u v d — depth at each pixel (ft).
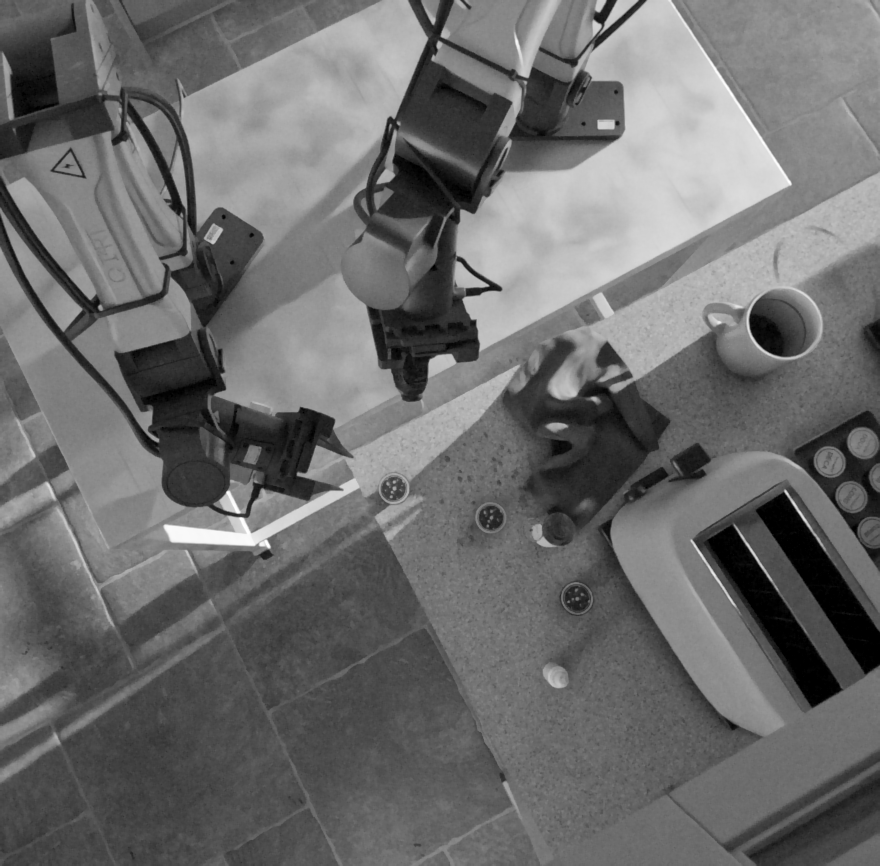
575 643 3.023
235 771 5.795
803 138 6.525
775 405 3.160
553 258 3.197
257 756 5.810
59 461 6.147
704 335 3.205
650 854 1.106
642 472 3.121
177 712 5.859
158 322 2.248
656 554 2.526
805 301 2.919
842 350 3.193
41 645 5.937
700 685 2.850
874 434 3.034
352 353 3.141
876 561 2.971
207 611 5.968
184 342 2.304
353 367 3.132
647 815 1.224
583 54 2.690
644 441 3.091
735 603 2.399
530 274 3.187
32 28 1.934
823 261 3.249
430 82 1.918
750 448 3.134
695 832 1.099
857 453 3.023
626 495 2.915
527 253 3.201
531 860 5.695
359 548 6.033
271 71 3.325
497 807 5.751
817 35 6.668
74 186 1.963
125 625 5.956
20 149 1.872
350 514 6.073
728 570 2.698
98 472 3.072
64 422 3.103
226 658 5.916
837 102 6.573
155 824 5.742
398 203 1.971
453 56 1.905
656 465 3.125
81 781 5.790
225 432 2.531
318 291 3.180
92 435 3.094
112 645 5.935
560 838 2.919
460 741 5.820
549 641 3.025
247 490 6.106
